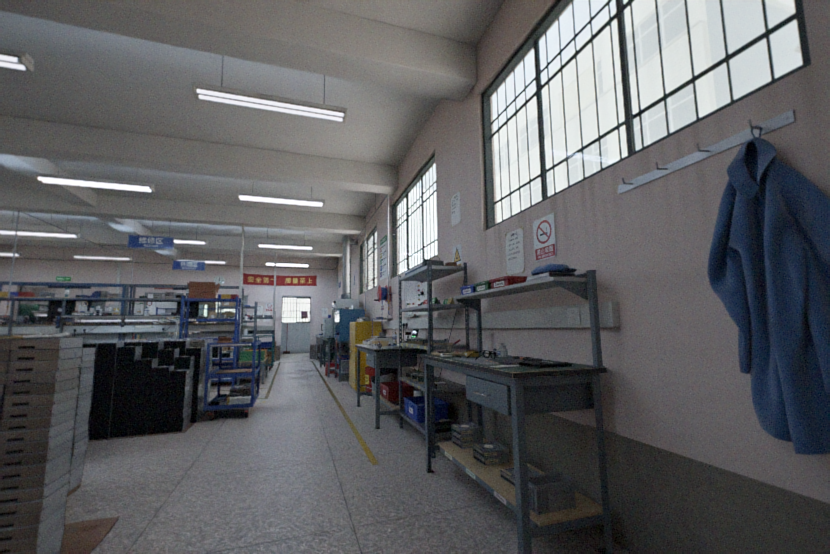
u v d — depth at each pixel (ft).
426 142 14.341
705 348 4.500
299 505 6.943
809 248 3.591
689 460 4.635
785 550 3.749
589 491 6.148
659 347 5.055
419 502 6.988
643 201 5.341
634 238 5.464
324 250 33.781
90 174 18.901
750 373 3.922
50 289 42.425
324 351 32.309
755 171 3.986
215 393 19.390
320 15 9.194
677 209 4.868
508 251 8.632
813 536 3.556
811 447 3.366
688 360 4.687
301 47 9.055
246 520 6.438
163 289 36.819
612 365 5.781
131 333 21.914
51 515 4.740
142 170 18.478
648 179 5.258
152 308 39.098
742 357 3.915
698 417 4.560
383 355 12.425
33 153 14.310
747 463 4.074
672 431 4.862
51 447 4.695
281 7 8.914
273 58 9.411
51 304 21.273
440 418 10.892
